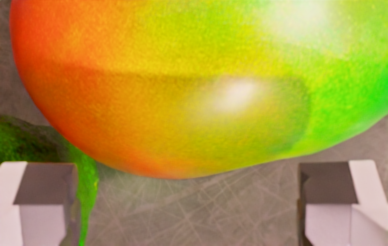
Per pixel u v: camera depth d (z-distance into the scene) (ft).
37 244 0.556
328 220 0.541
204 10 0.758
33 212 0.548
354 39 0.776
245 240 1.069
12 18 0.887
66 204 0.557
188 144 0.816
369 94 0.799
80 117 0.839
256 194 1.056
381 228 0.512
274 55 0.762
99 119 0.827
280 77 0.769
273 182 1.045
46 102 0.864
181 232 1.103
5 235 0.539
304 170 0.571
